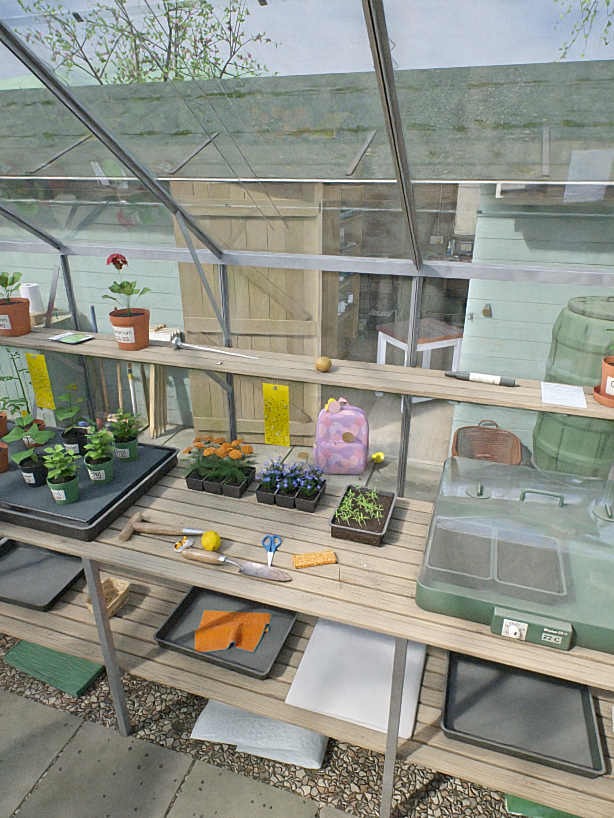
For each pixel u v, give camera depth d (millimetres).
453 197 6146
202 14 8865
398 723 1398
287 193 3104
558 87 3556
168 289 3676
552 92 3498
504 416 3285
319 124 3563
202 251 1752
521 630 1229
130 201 3507
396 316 6302
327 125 3530
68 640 1866
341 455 3371
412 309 1566
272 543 1560
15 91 5327
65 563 2224
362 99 3852
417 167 2881
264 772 1750
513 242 2892
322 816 1629
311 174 2977
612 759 1494
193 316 3471
